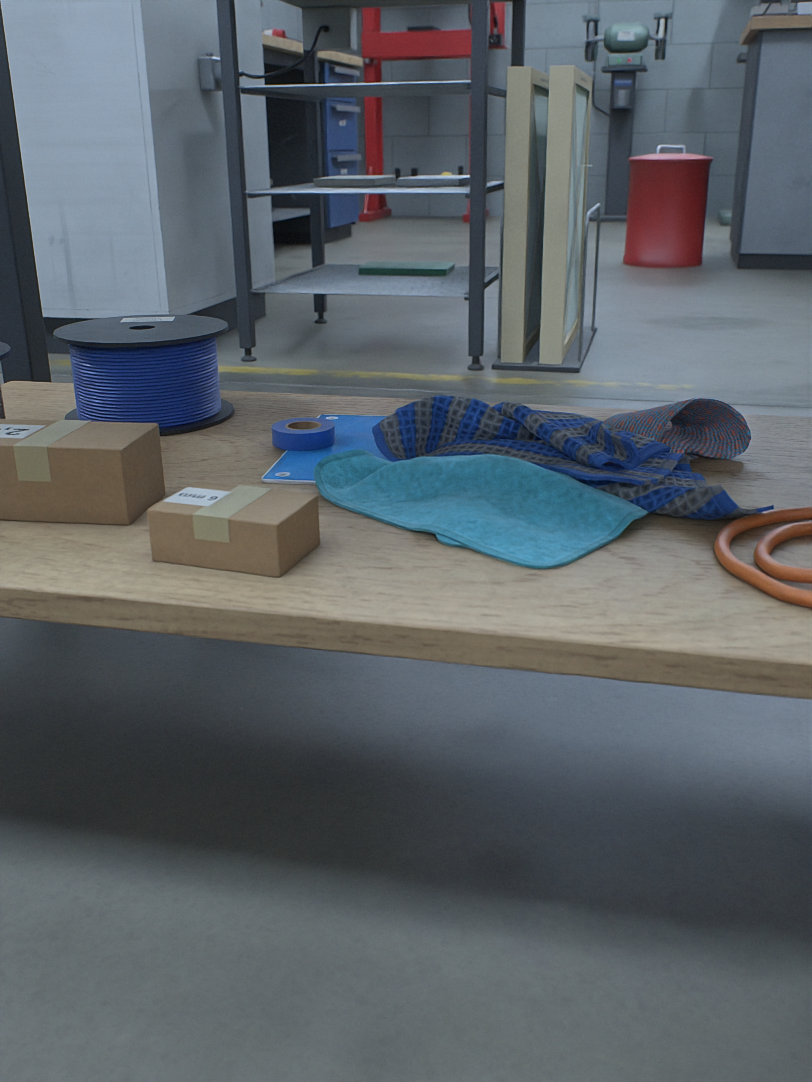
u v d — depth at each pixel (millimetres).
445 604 591
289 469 830
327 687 957
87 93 2240
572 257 2337
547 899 687
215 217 2580
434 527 688
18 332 1190
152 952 645
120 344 904
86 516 720
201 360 958
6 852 738
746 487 783
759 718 898
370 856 730
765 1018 592
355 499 758
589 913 674
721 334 2655
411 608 586
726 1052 570
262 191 2254
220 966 634
